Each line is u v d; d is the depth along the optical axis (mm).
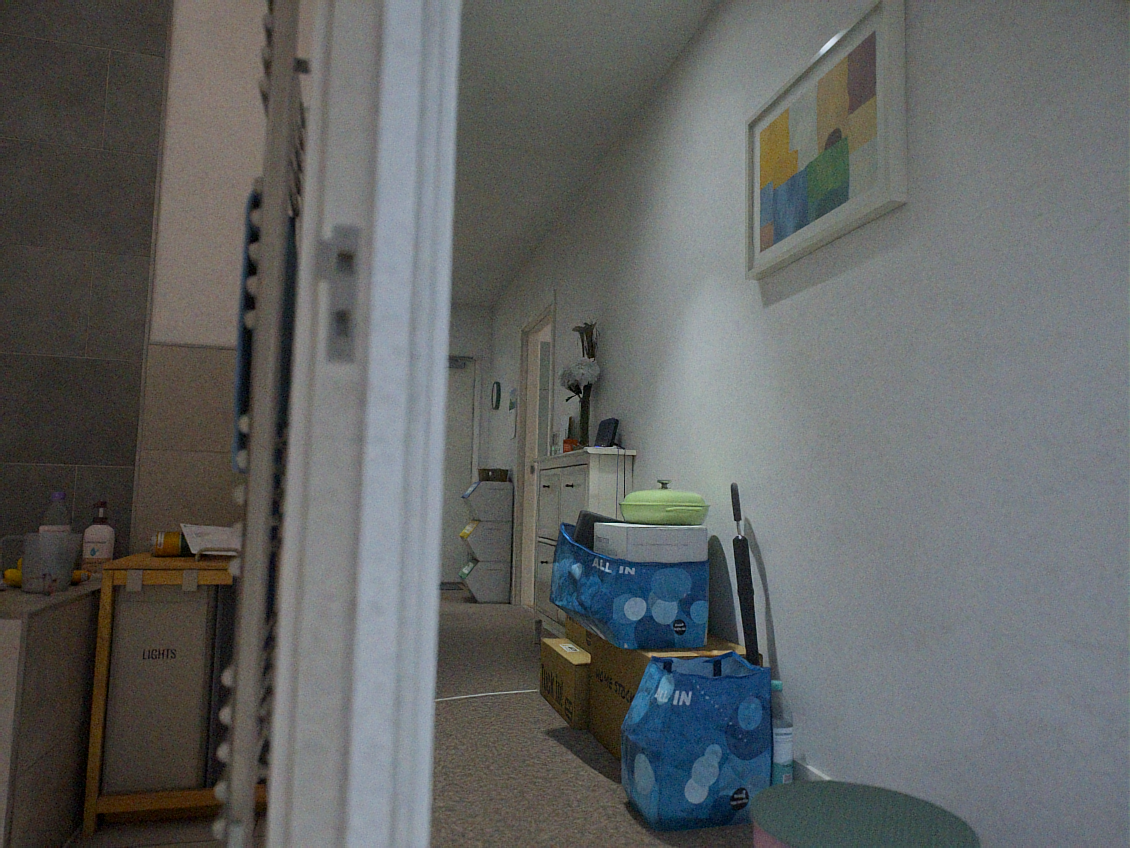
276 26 969
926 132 1710
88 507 2129
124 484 2156
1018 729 1404
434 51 739
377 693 668
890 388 1786
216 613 1931
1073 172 1348
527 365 5871
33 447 2106
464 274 6299
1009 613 1434
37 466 2105
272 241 946
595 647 2621
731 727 1909
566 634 3187
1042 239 1403
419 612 704
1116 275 1262
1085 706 1279
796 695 2099
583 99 3494
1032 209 1427
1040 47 1427
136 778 1811
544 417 6792
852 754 1857
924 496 1663
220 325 2262
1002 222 1493
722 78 2725
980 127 1559
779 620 2200
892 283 1796
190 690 1855
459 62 3220
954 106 1631
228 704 918
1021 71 1466
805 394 2125
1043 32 1422
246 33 2346
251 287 955
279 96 962
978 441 1526
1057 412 1356
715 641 2416
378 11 728
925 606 1645
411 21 723
